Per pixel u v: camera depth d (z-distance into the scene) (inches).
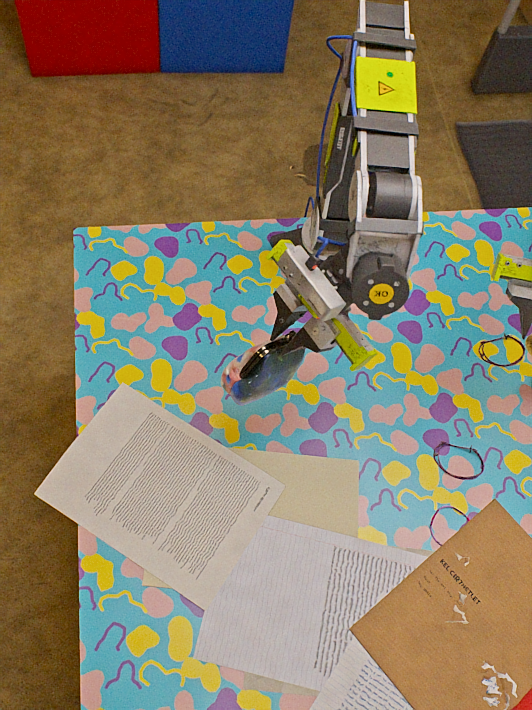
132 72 103.97
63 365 83.30
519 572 42.20
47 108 99.96
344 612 40.40
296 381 46.55
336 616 40.27
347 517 42.84
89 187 94.70
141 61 102.51
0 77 101.68
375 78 34.20
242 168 98.37
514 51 102.03
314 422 45.41
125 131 99.39
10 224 91.09
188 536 41.50
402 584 41.30
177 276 49.22
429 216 53.43
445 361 48.17
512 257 37.26
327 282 33.03
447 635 40.18
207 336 47.41
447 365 48.05
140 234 50.45
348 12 114.08
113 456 43.27
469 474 44.81
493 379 47.90
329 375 46.95
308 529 42.27
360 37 34.51
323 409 45.86
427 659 39.57
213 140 100.09
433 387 47.24
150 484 42.65
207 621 39.66
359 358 35.12
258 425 44.99
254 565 41.08
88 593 39.77
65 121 99.23
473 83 108.22
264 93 104.84
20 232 90.70
